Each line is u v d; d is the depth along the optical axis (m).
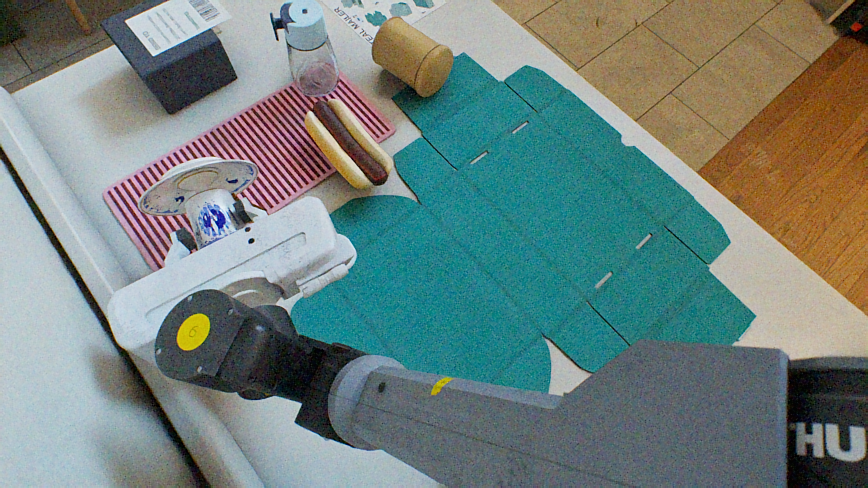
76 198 0.546
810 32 1.846
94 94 0.612
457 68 0.666
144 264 0.525
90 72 0.626
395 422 0.210
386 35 0.597
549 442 0.132
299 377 0.300
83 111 0.601
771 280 0.566
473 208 0.576
